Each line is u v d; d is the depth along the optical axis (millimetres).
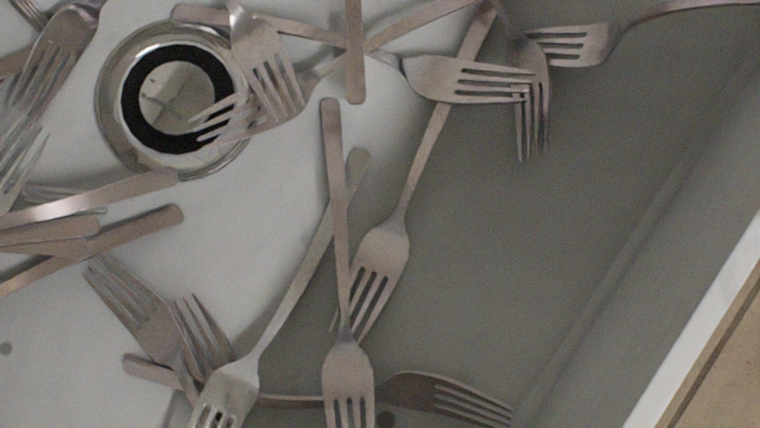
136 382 779
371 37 781
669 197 787
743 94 775
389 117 804
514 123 802
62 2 823
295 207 796
